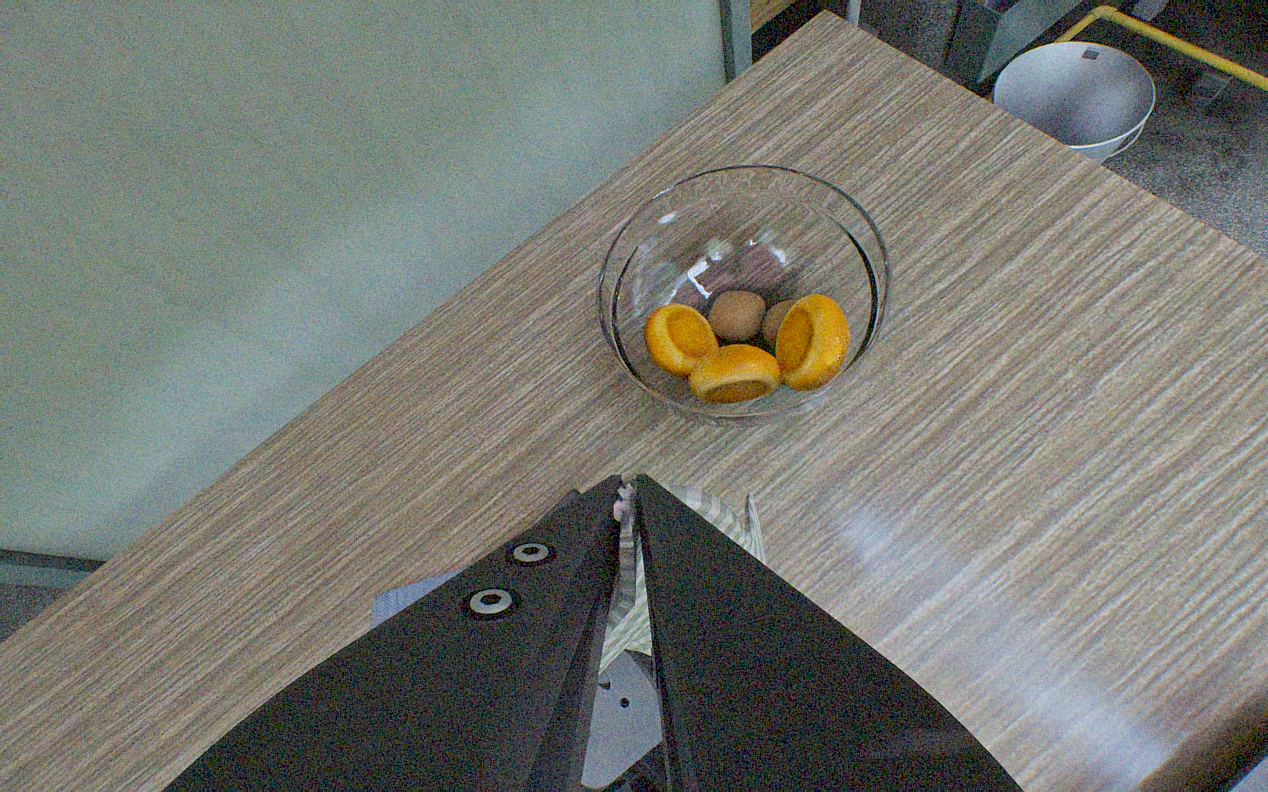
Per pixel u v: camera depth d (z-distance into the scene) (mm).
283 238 641
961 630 443
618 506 90
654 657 78
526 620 57
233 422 774
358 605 556
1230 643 406
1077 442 473
